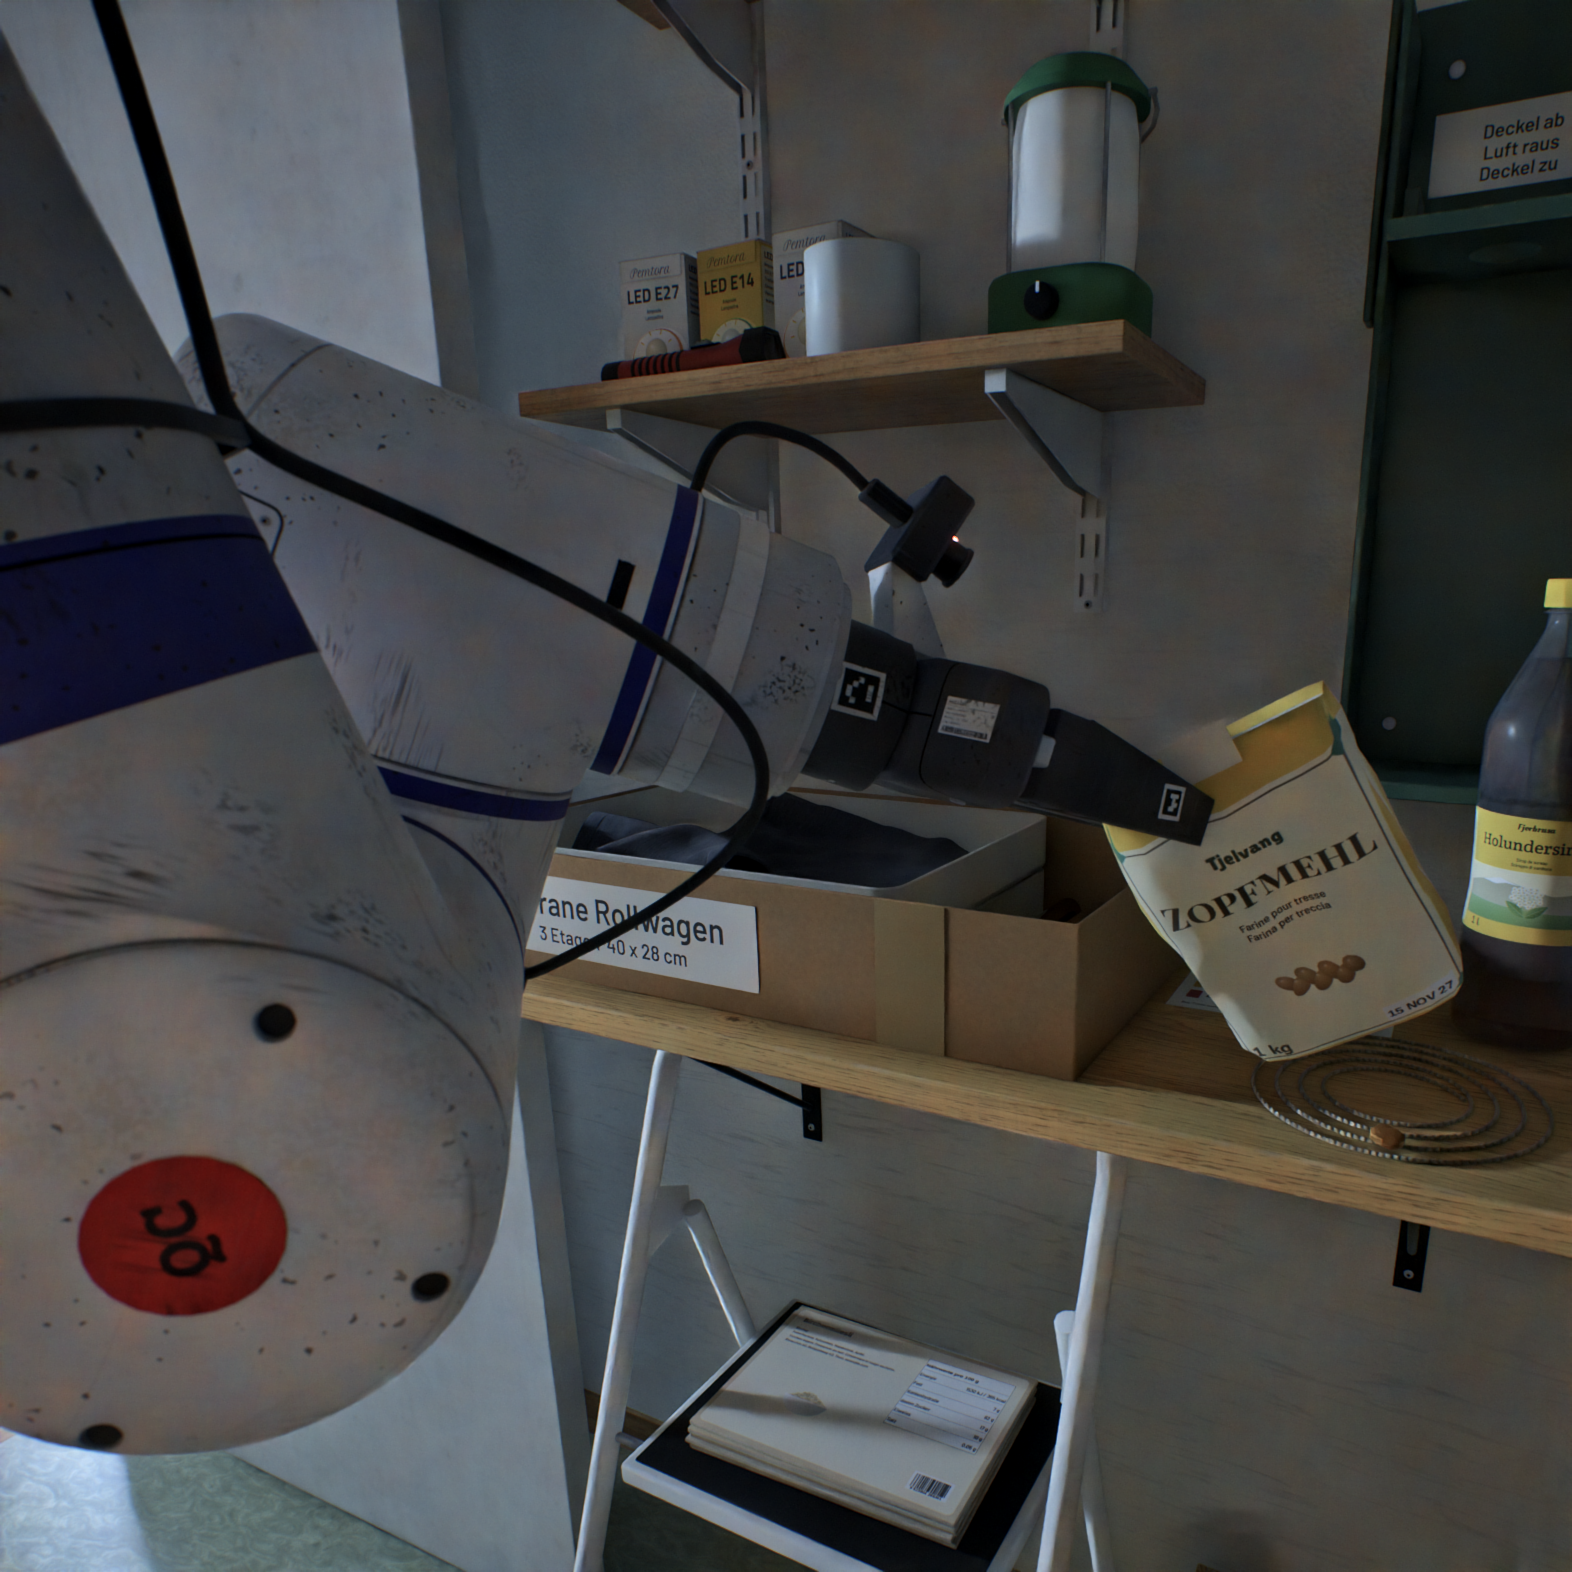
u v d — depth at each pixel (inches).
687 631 12.85
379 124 32.82
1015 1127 24.32
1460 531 31.03
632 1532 53.54
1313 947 17.55
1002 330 29.11
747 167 37.79
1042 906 36.72
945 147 35.10
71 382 6.70
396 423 11.69
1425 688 32.45
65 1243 6.87
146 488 7.04
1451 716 32.32
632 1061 51.93
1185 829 16.17
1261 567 33.93
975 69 34.10
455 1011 8.28
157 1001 6.72
